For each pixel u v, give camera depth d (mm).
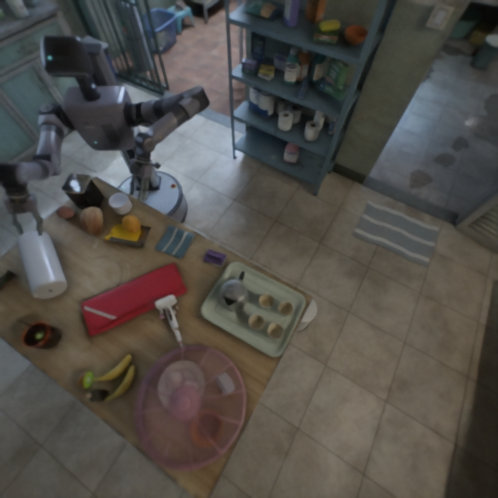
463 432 1581
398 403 1642
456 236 2204
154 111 1295
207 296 1164
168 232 1296
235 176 2463
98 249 1260
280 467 1489
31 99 2277
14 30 1994
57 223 1322
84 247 1263
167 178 2104
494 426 1599
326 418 1600
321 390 1668
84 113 1277
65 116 1308
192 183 2417
